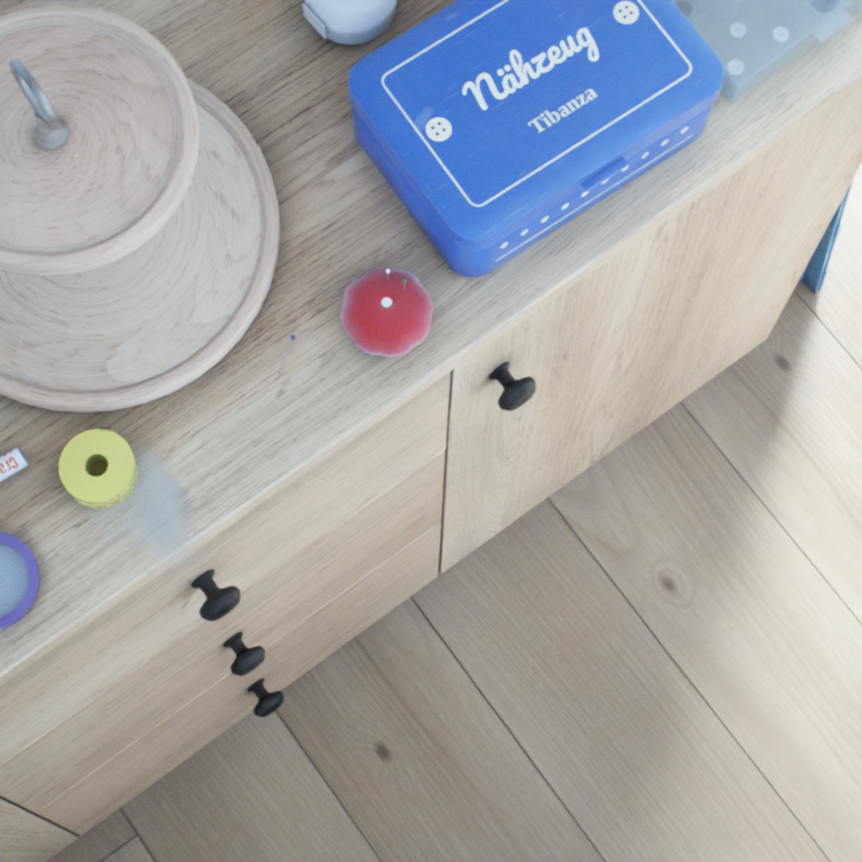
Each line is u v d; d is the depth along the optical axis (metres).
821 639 2.001
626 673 1.987
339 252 1.268
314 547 1.485
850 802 1.949
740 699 1.980
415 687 1.981
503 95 1.221
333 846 1.930
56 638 1.188
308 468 1.236
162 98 1.124
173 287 1.237
